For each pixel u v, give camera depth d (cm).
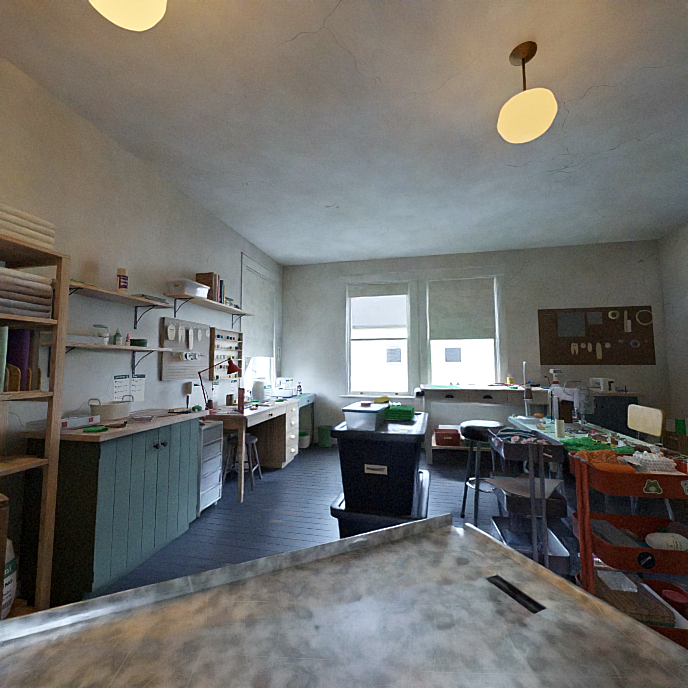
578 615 37.5
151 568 193.8
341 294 512.1
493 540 52.3
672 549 129.0
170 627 36.0
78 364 207.5
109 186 231.6
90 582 162.1
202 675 30.4
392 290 497.2
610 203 332.4
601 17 153.5
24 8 148.7
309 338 519.7
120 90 193.3
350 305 519.0
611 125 223.3
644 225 385.8
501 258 467.8
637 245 433.0
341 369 503.1
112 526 173.1
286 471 368.5
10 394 140.7
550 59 174.7
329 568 46.3
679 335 396.7
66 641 34.2
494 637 34.5
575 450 171.9
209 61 175.1
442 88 192.8
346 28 158.1
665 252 415.8
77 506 167.0
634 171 277.0
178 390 295.2
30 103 184.1
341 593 41.2
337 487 320.1
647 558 126.3
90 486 166.2
